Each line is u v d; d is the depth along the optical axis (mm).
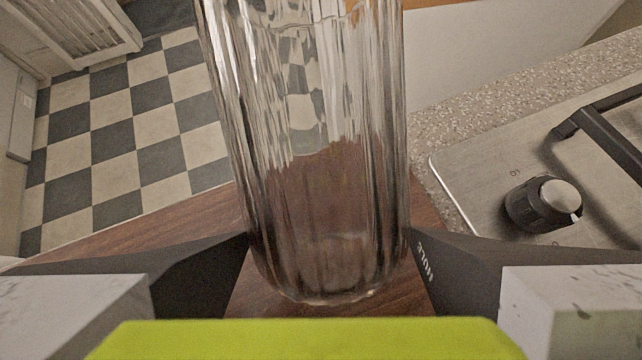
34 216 1252
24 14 1308
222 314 83
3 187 1224
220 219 228
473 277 58
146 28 1774
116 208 1241
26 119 1434
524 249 61
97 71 1633
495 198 217
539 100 261
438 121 258
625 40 285
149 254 69
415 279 199
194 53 1643
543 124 243
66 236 1200
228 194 238
